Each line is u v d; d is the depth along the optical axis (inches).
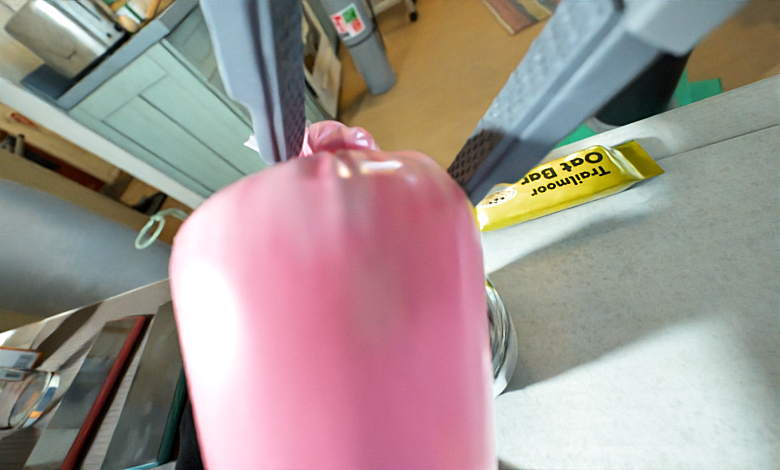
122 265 50.45
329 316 2.00
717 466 4.22
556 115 2.46
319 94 66.00
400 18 92.47
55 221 44.28
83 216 48.55
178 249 2.39
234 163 51.63
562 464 4.93
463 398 2.20
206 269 2.16
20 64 38.41
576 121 2.49
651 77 23.49
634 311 5.57
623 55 1.97
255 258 2.07
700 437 4.43
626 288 5.81
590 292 6.05
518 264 7.00
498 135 2.93
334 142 3.97
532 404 5.51
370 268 2.11
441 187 2.60
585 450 4.89
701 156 6.46
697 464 4.31
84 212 49.53
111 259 49.21
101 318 14.72
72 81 42.61
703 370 4.78
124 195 124.80
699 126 6.82
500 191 7.37
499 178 3.28
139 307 13.65
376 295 2.09
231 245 2.12
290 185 2.21
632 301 5.66
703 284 5.33
